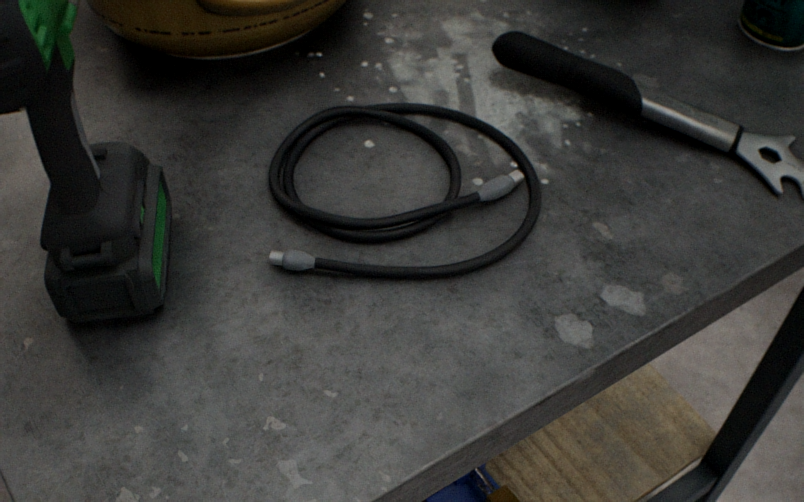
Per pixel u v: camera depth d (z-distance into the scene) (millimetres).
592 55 597
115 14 566
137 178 462
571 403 475
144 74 607
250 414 452
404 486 431
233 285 496
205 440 445
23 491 436
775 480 1271
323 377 461
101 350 478
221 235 517
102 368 472
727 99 570
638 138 549
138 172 465
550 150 544
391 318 479
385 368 462
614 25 617
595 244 501
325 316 482
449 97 575
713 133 530
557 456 1078
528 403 448
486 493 1028
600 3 634
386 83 586
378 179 535
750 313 1432
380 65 597
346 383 458
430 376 458
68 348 480
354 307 484
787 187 523
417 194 527
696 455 1070
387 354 467
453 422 444
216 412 453
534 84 580
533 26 618
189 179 544
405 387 456
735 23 620
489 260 490
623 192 523
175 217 527
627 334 467
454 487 1046
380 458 435
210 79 598
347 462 435
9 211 541
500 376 457
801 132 551
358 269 489
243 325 481
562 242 503
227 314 486
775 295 1451
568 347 464
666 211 514
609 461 1071
